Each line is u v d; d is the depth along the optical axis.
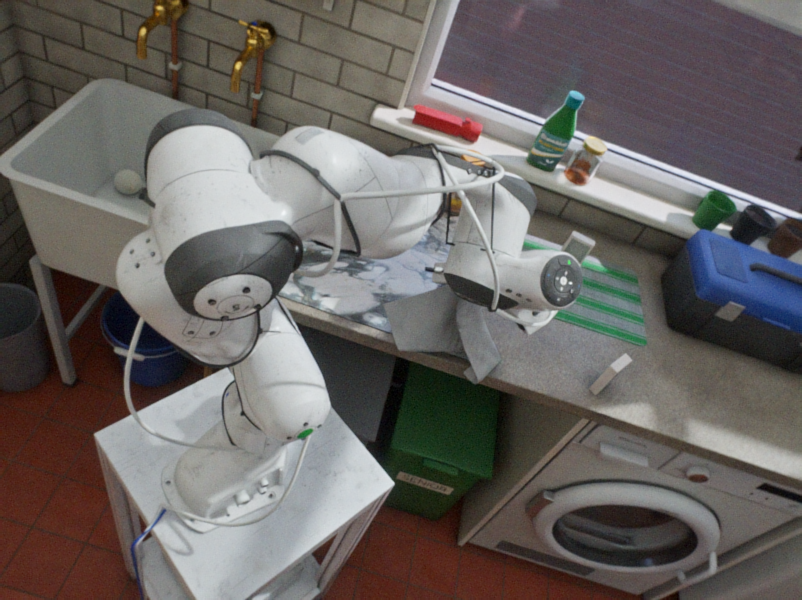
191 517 0.971
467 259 0.789
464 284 0.794
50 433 1.803
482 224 0.788
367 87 1.494
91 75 1.624
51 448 1.776
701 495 1.462
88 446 1.809
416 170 0.638
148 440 1.066
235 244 0.494
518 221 0.794
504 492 1.650
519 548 1.880
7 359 1.714
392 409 2.030
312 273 0.599
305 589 1.579
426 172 0.648
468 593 1.836
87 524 1.673
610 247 1.626
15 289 1.764
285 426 0.767
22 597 1.524
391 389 2.240
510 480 1.635
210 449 0.911
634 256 1.630
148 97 1.558
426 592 1.804
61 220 1.344
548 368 1.281
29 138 1.342
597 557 1.750
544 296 0.771
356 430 1.623
